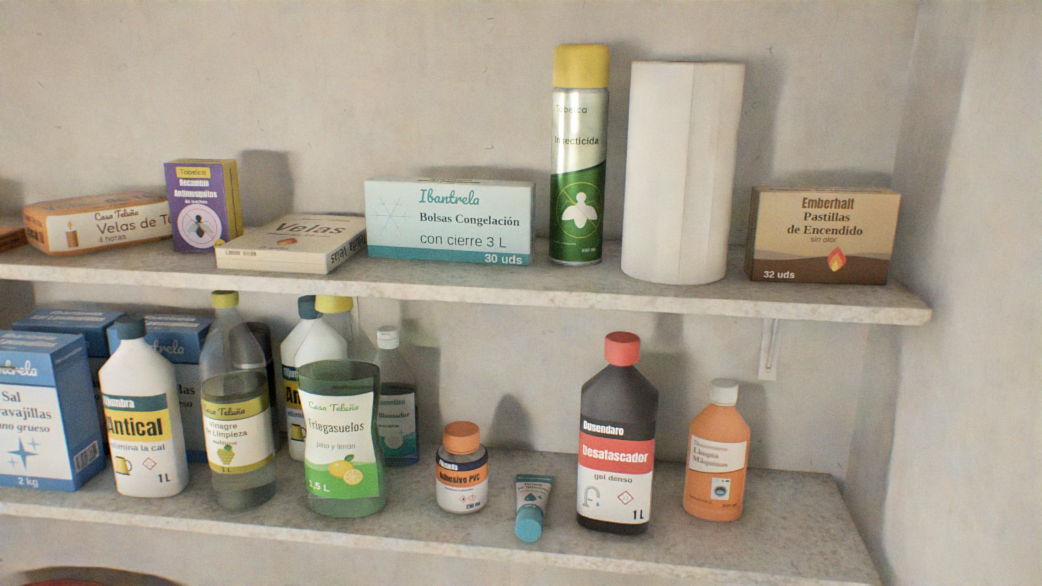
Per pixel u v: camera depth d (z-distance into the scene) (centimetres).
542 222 105.6
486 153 103.9
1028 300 64.0
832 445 109.2
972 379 73.1
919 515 83.8
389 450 109.7
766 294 82.1
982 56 74.5
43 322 109.4
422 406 116.7
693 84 78.4
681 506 102.1
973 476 72.0
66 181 114.1
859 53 93.8
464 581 125.0
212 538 129.8
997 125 70.8
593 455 93.5
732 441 95.3
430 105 103.1
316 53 103.2
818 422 108.4
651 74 80.1
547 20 97.8
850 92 95.3
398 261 93.6
